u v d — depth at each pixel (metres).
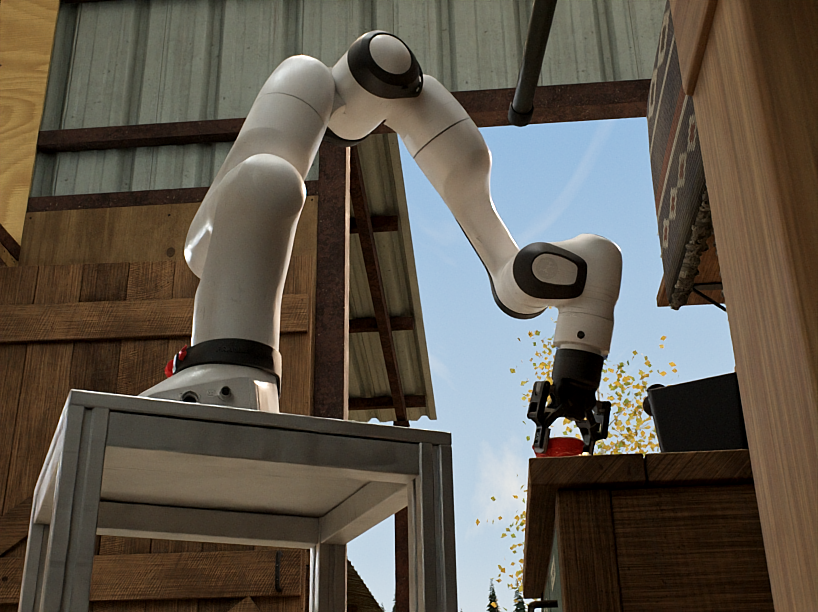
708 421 1.392
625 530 1.278
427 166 1.644
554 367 1.628
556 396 1.601
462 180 1.640
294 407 3.300
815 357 0.235
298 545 1.473
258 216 1.331
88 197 3.876
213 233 1.356
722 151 0.306
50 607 0.970
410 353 5.856
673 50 1.191
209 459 1.100
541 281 1.599
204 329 1.323
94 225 3.824
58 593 0.977
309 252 3.705
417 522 1.157
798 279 0.243
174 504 1.409
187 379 1.264
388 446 1.169
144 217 3.821
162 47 4.227
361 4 4.253
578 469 1.291
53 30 4.229
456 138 1.621
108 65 4.211
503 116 3.921
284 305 3.427
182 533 1.400
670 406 1.424
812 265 0.243
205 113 4.098
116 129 3.996
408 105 1.617
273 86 1.515
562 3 4.152
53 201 3.881
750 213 0.278
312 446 1.135
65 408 1.081
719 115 0.307
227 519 1.431
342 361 3.516
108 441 1.053
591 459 1.295
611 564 1.259
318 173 3.911
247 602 3.032
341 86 1.578
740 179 0.287
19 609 1.296
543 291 1.604
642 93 3.869
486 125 3.971
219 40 4.252
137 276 3.522
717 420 1.386
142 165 3.990
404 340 5.703
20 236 3.830
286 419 1.134
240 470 1.272
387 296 5.364
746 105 0.276
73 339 3.416
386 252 5.059
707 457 1.289
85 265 3.549
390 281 5.253
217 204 1.362
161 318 3.428
